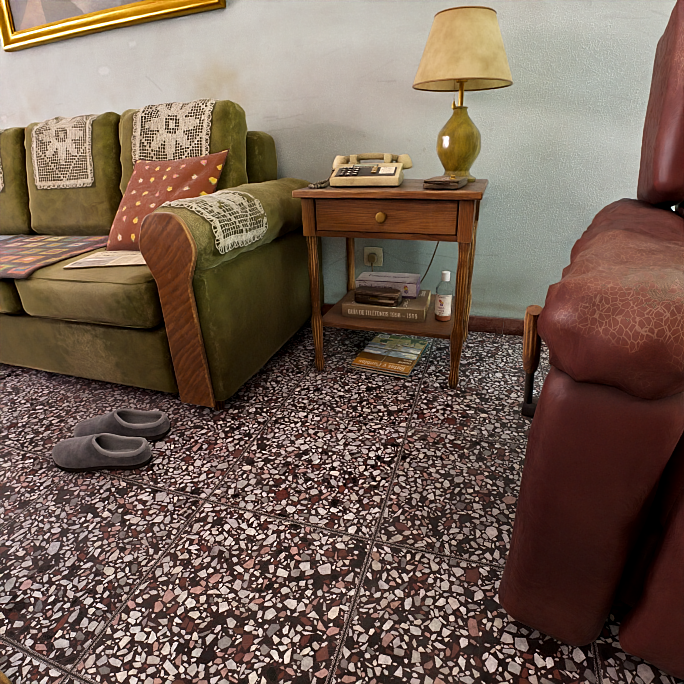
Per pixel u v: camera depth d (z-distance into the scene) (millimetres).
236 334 1216
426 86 1410
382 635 688
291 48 1581
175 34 1682
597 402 450
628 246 556
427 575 788
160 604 744
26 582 778
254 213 1211
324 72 1583
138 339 1226
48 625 702
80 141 1608
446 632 688
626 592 591
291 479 1036
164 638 687
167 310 1103
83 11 1739
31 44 1848
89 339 1286
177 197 1353
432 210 1187
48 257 1398
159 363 1236
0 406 1363
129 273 1173
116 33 1749
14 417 1303
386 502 960
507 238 1631
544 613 593
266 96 1681
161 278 1067
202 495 992
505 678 618
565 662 632
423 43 1450
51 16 1790
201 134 1450
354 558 828
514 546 601
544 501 523
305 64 1590
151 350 1226
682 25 732
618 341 404
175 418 1285
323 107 1636
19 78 1978
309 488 1007
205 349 1145
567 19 1300
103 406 1354
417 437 1171
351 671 638
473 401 1324
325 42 1539
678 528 450
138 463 1072
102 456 1056
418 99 1528
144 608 736
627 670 613
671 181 773
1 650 658
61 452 1068
